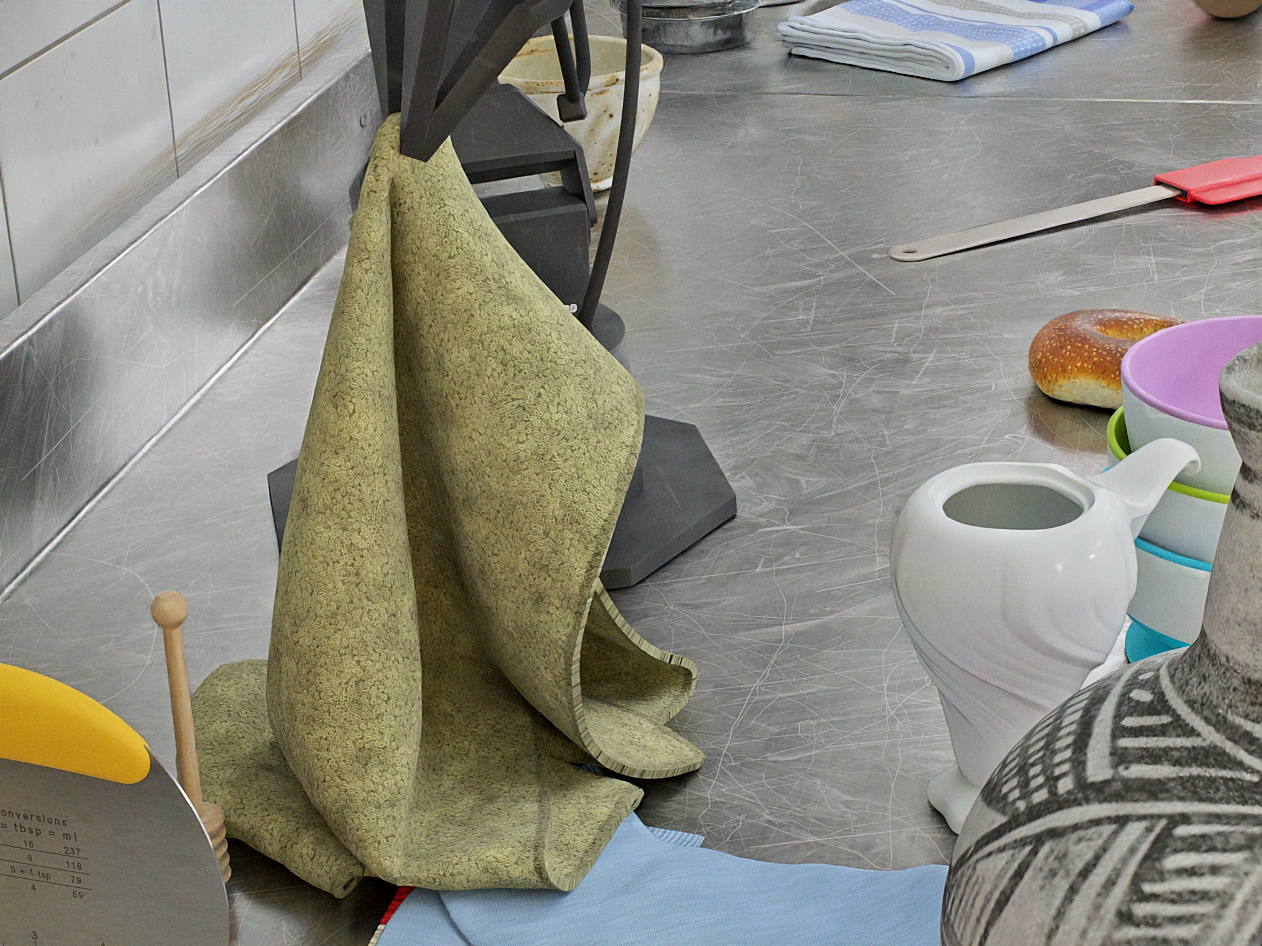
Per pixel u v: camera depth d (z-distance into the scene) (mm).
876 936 826
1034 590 830
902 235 1493
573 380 843
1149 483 883
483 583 874
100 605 1088
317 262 1475
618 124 1551
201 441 1251
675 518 1121
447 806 887
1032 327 1346
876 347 1329
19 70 1181
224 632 1060
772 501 1157
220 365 1336
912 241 1483
